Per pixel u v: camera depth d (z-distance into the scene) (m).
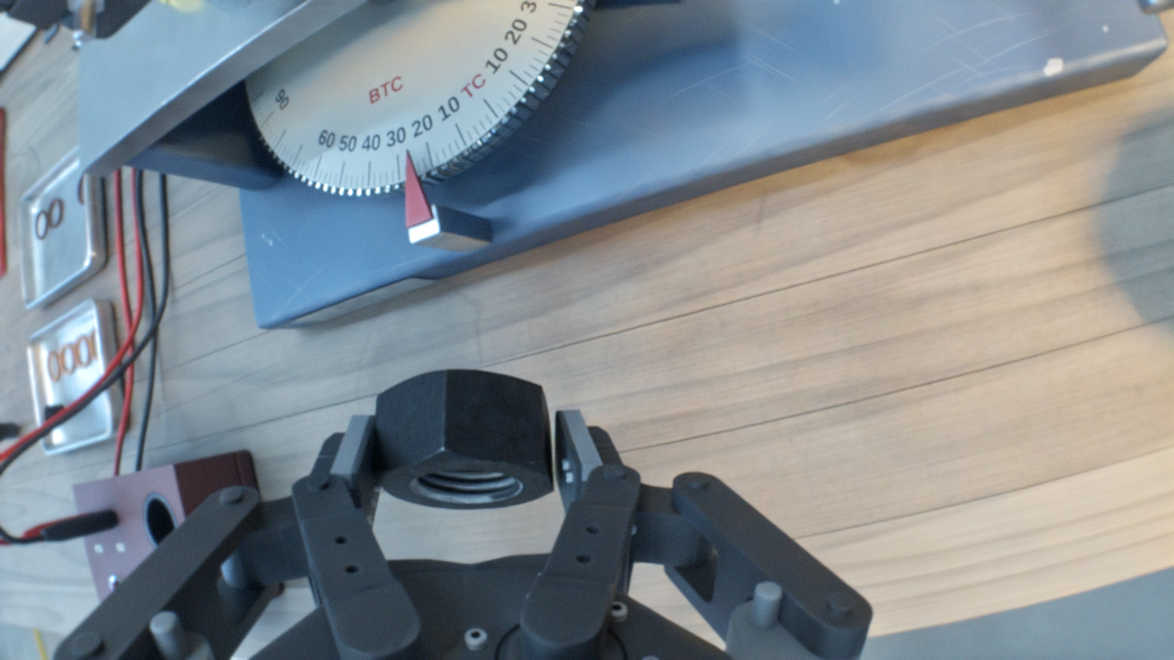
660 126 0.204
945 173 0.201
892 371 0.208
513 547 0.255
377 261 0.241
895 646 1.012
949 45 0.173
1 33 0.396
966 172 0.198
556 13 0.183
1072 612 0.905
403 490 0.169
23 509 0.418
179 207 0.329
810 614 0.098
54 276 0.381
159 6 0.167
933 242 0.203
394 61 0.203
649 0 0.205
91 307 0.353
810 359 0.217
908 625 0.204
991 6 0.168
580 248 0.245
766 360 0.222
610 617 0.098
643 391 0.237
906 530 0.205
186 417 0.327
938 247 0.203
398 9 0.203
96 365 0.358
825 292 0.215
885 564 0.207
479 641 0.090
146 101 0.167
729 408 0.227
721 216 0.227
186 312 0.326
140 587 0.090
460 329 0.263
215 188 0.318
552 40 0.184
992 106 0.182
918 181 0.204
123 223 0.352
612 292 0.241
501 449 0.155
